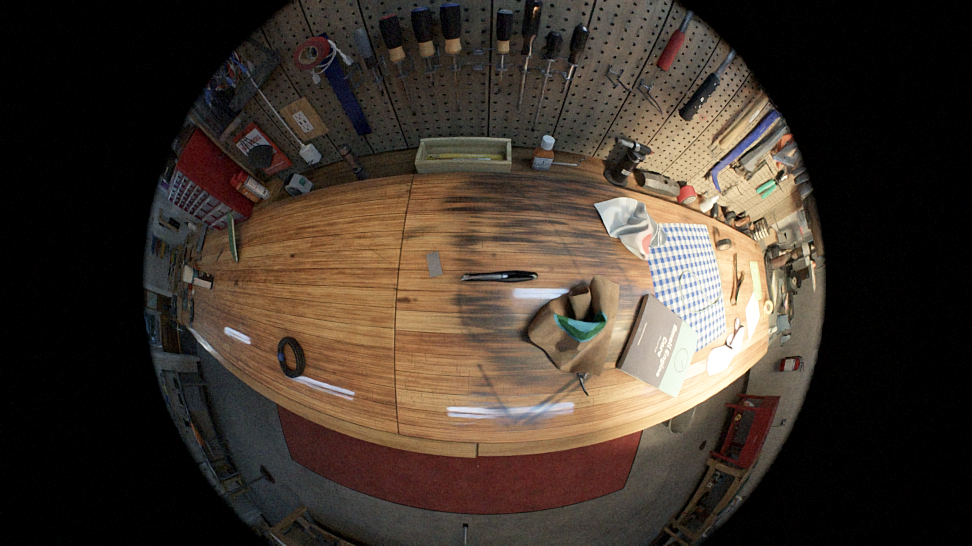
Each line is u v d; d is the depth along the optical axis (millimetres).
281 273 417
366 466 1086
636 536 748
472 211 443
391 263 422
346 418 360
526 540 924
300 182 441
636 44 137
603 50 184
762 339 374
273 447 1014
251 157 297
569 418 368
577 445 355
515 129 443
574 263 425
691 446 1049
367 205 447
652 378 361
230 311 391
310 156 408
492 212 442
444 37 183
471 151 494
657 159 434
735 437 824
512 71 280
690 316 403
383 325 400
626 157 409
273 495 756
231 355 362
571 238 434
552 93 323
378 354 390
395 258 424
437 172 480
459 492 1070
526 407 374
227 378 1107
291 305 403
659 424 1147
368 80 265
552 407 373
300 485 939
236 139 210
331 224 439
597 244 433
